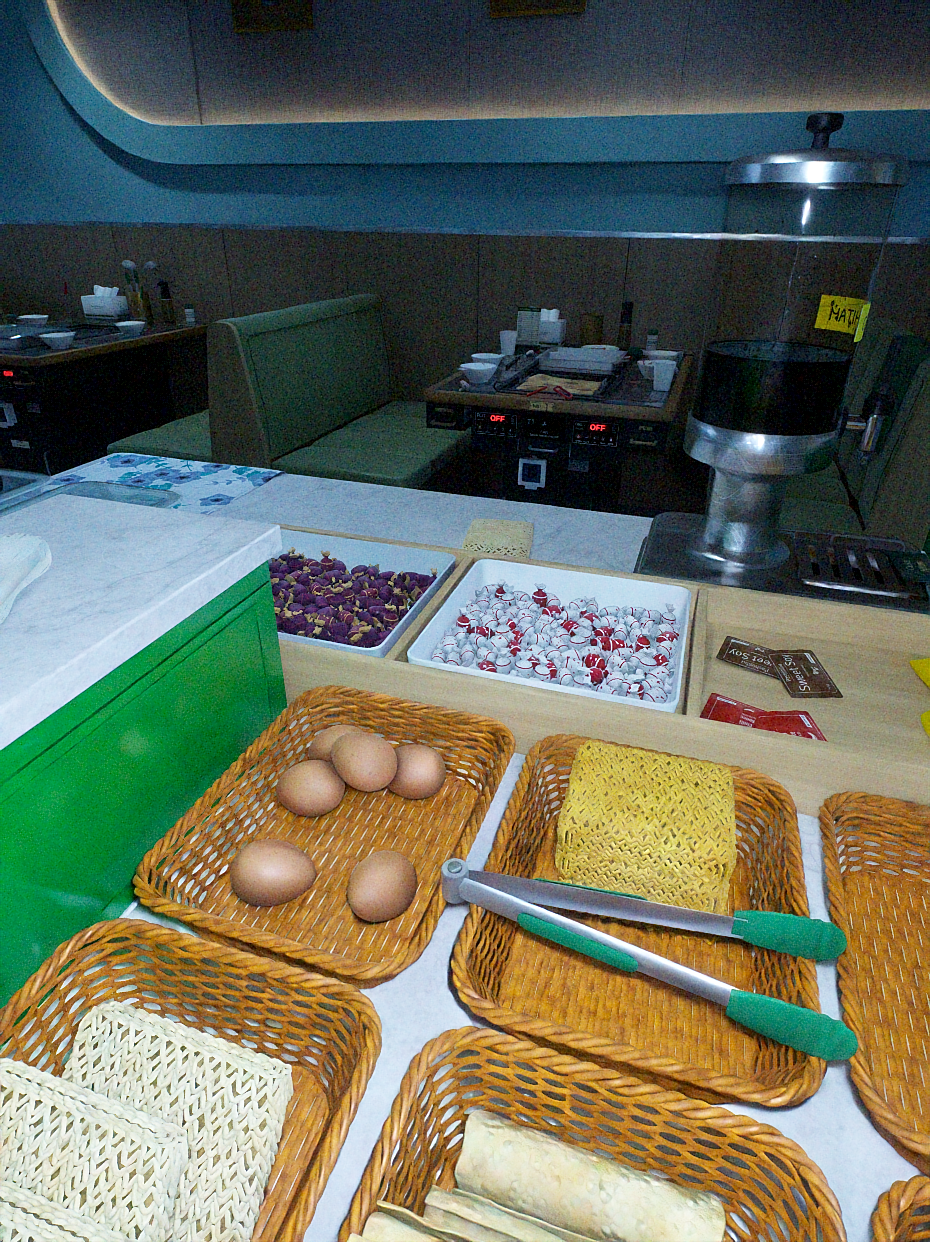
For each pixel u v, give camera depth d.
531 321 3.106
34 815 0.404
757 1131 0.328
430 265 3.370
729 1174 0.362
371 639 0.726
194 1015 0.415
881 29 2.548
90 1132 0.303
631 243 3.075
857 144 2.660
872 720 0.653
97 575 0.493
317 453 2.825
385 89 3.108
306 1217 0.298
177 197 3.612
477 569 0.842
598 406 2.194
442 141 3.073
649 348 3.158
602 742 0.528
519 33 2.873
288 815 0.570
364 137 3.159
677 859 0.443
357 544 0.894
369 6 2.987
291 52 3.154
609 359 2.776
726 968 0.456
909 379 2.101
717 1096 0.370
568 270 3.199
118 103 3.469
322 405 3.027
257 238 3.563
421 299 3.454
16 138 3.730
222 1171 0.311
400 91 3.094
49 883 0.422
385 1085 0.397
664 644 0.729
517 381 2.550
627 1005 0.435
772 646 0.765
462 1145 0.338
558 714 0.612
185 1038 0.342
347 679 0.666
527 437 2.375
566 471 2.524
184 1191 0.312
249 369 2.562
